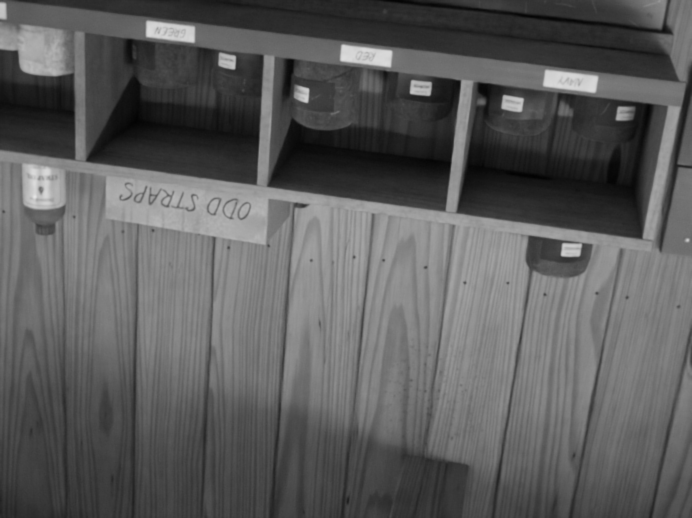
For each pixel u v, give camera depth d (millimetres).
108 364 2138
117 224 2026
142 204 1828
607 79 1545
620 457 2030
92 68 1703
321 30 1693
